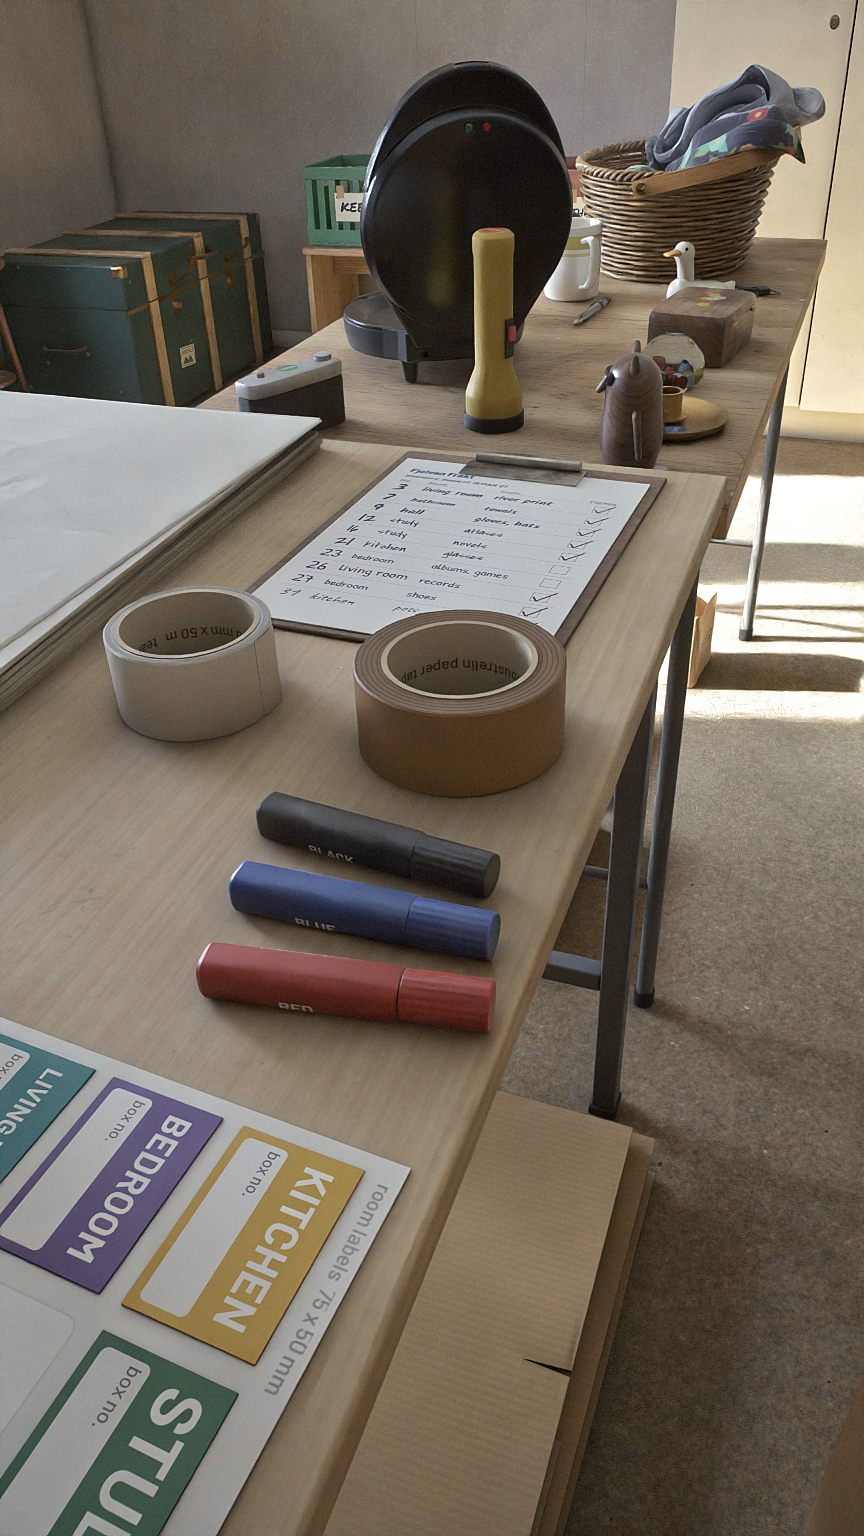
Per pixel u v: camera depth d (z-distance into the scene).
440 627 0.623
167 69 3.730
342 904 0.486
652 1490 0.996
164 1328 0.353
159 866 0.540
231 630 0.677
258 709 0.638
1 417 1.027
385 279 1.154
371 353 1.303
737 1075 1.369
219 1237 0.377
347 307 1.354
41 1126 0.416
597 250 1.510
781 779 1.858
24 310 3.329
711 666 2.161
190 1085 0.432
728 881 1.658
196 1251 0.373
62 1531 0.305
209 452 0.928
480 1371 1.010
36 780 0.602
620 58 3.271
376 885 0.523
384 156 1.084
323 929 0.501
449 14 3.358
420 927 0.476
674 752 1.232
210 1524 0.306
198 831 0.561
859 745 1.929
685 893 1.640
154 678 0.605
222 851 0.548
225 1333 0.350
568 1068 1.388
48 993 0.475
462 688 0.647
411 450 0.995
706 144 1.544
